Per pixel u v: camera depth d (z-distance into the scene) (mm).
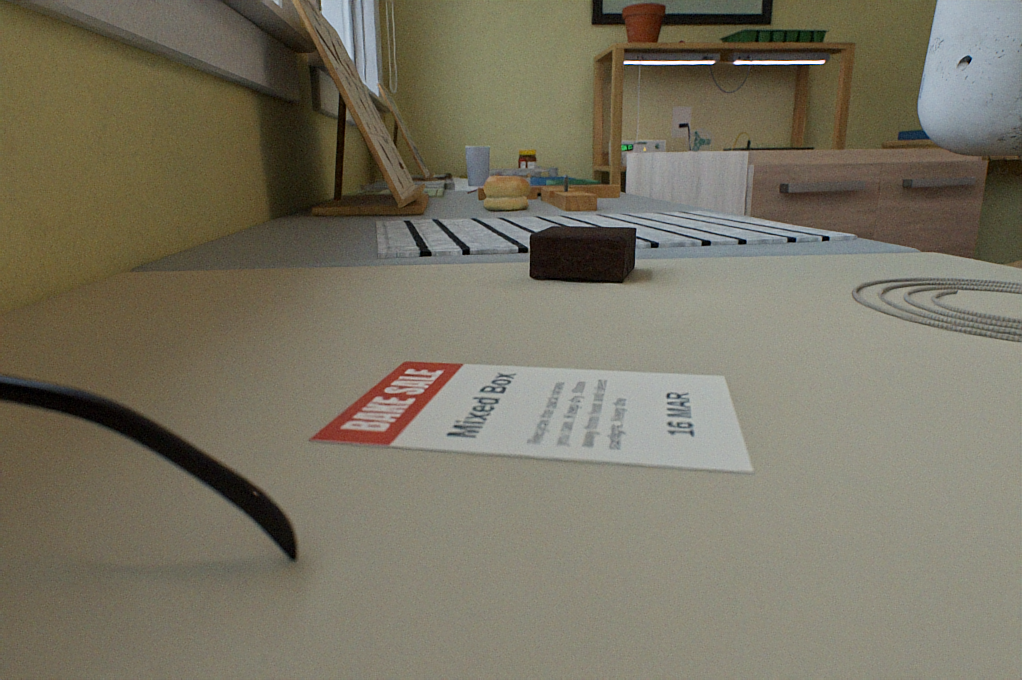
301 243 640
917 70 2944
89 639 111
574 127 2881
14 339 303
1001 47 559
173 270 507
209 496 158
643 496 156
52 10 412
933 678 101
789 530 141
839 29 2875
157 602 120
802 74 2844
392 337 298
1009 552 132
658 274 447
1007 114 581
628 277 438
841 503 151
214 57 689
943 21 594
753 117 2933
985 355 260
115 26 483
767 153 1544
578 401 215
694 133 2738
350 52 2355
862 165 1647
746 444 183
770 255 543
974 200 1843
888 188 1700
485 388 228
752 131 2947
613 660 105
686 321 320
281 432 195
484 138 2861
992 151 616
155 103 581
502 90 2821
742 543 136
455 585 124
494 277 444
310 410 212
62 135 438
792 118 2948
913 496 154
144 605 120
